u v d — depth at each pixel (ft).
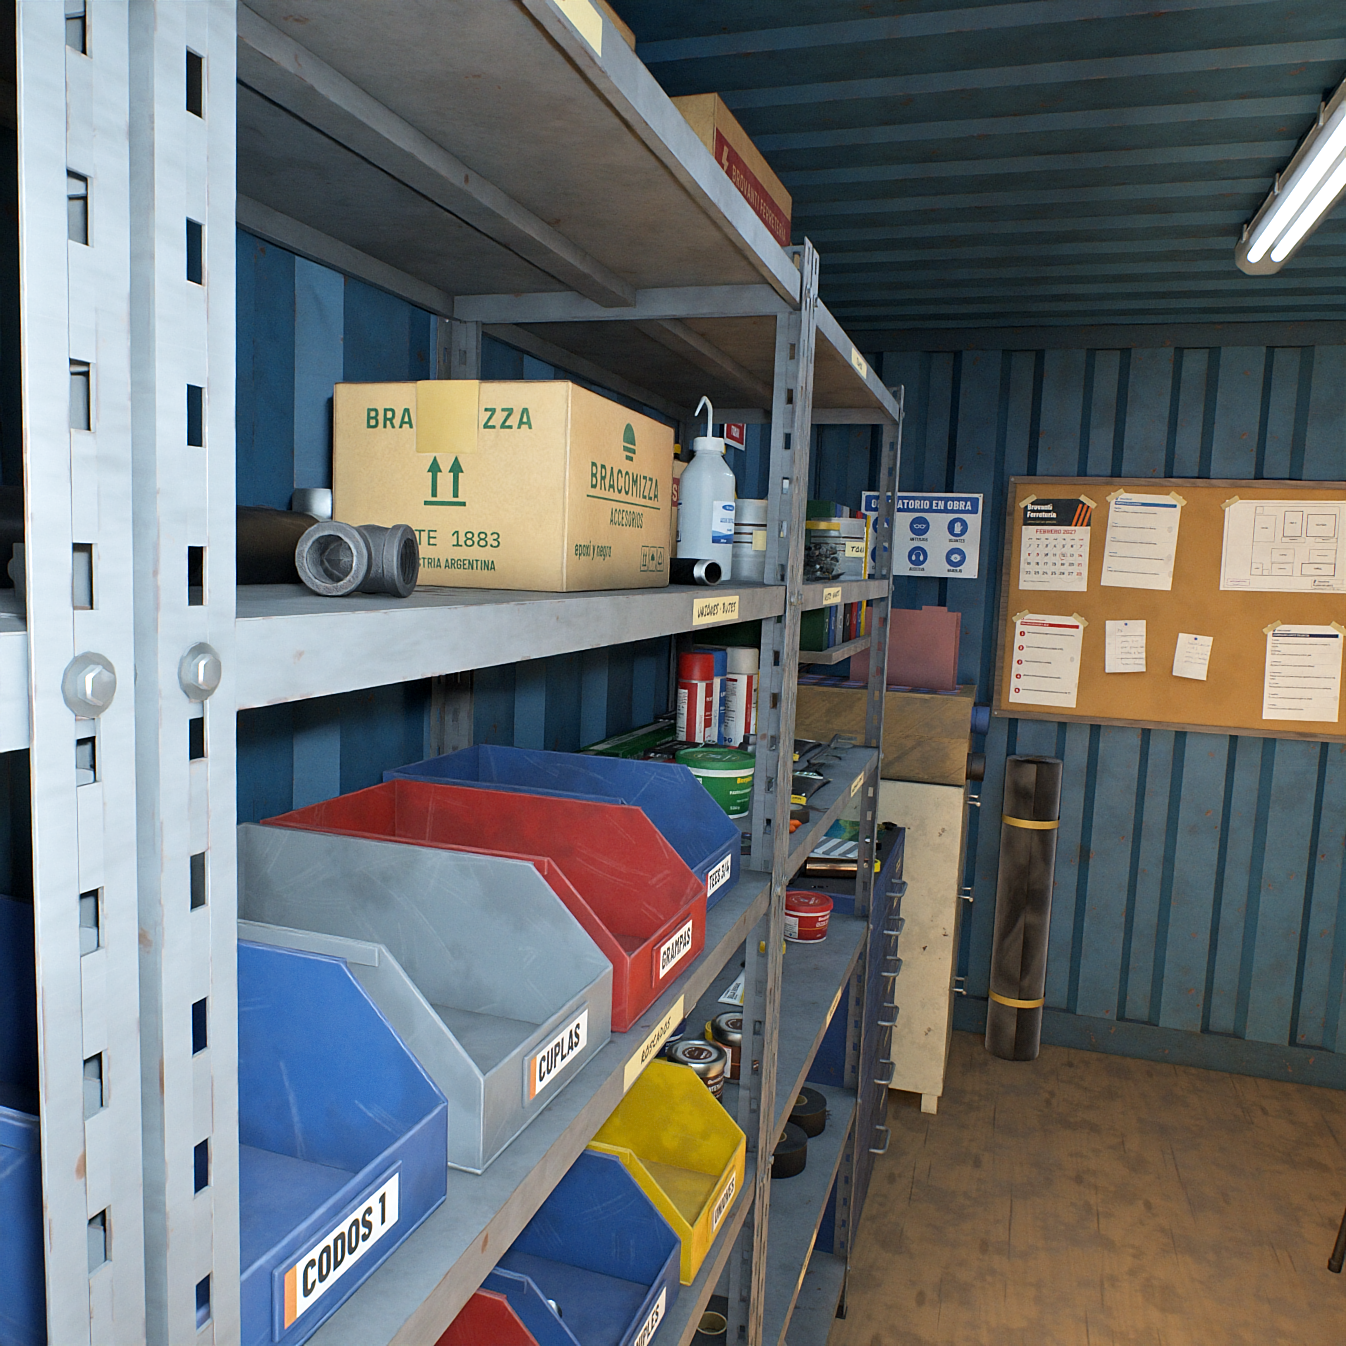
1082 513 11.839
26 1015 2.368
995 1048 12.160
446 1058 2.148
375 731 4.256
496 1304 2.928
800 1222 6.162
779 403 4.168
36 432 0.961
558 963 2.789
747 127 6.711
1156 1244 8.817
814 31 5.549
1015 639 12.169
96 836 1.058
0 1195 1.506
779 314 4.137
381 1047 2.068
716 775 5.152
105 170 1.011
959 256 9.344
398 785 3.746
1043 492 11.943
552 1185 2.293
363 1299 1.781
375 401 2.537
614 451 2.705
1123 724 11.894
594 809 3.513
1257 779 11.719
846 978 6.650
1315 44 5.466
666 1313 3.489
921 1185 9.553
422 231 3.622
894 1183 9.569
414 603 1.728
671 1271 3.507
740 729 7.003
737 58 5.787
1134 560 11.724
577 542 2.513
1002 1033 12.087
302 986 2.116
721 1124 4.279
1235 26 5.218
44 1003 1.013
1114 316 11.460
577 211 3.349
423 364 4.622
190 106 2.641
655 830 3.450
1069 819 12.342
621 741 6.386
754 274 4.006
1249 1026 11.857
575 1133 2.401
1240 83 5.820
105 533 1.042
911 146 6.906
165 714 1.134
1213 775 11.739
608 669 6.640
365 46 2.290
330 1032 2.104
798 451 4.108
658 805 4.257
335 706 4.013
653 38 5.741
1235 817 11.819
